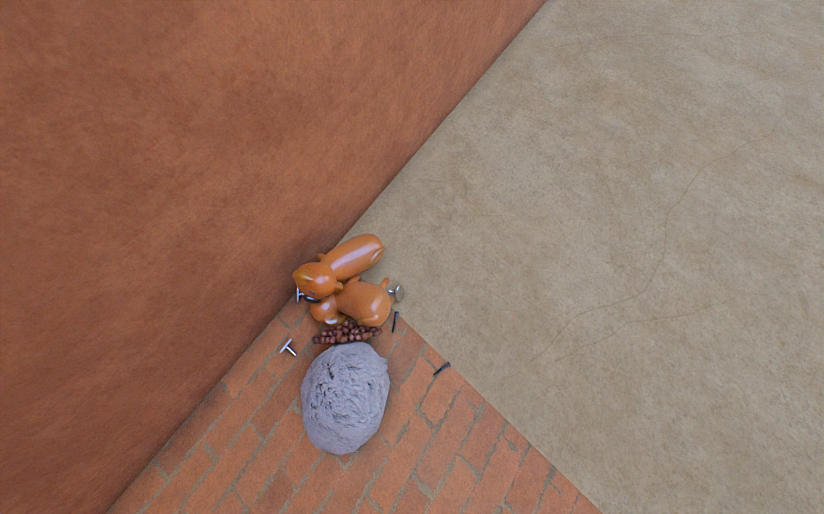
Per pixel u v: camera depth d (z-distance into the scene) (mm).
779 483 454
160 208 290
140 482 470
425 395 511
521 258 608
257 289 482
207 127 287
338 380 395
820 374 512
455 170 700
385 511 450
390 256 616
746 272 587
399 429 492
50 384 289
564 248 615
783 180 671
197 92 265
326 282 459
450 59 624
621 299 571
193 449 486
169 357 400
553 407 500
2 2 163
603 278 588
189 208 315
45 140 203
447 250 619
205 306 406
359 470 471
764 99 771
